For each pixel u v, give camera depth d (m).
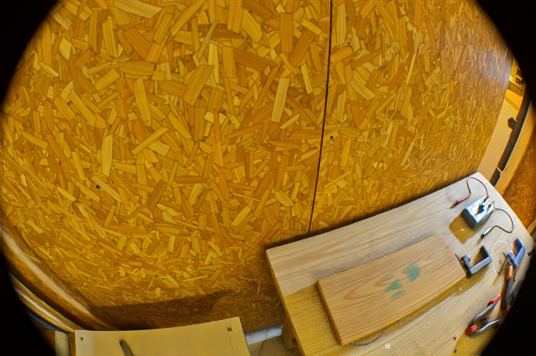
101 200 0.363
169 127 0.328
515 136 1.167
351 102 0.388
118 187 0.360
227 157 0.391
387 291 0.432
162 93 0.293
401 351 0.340
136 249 0.465
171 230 0.458
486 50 0.375
